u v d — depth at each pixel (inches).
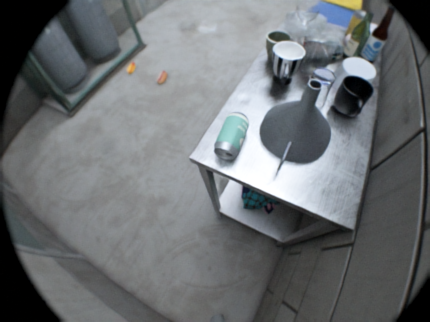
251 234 47.12
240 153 21.07
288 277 30.55
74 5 52.54
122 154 58.27
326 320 14.38
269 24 88.54
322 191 18.91
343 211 17.95
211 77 72.07
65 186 54.00
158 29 89.75
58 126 64.56
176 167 55.78
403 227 11.13
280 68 22.87
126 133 61.75
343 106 21.77
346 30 29.84
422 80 14.35
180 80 71.91
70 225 48.83
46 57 53.02
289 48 23.58
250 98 24.58
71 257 40.66
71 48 59.64
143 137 60.81
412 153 13.16
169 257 45.22
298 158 19.66
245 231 47.47
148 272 43.75
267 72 26.71
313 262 23.56
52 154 59.26
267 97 24.58
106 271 43.78
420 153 12.17
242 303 40.55
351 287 13.61
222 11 95.69
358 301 11.94
